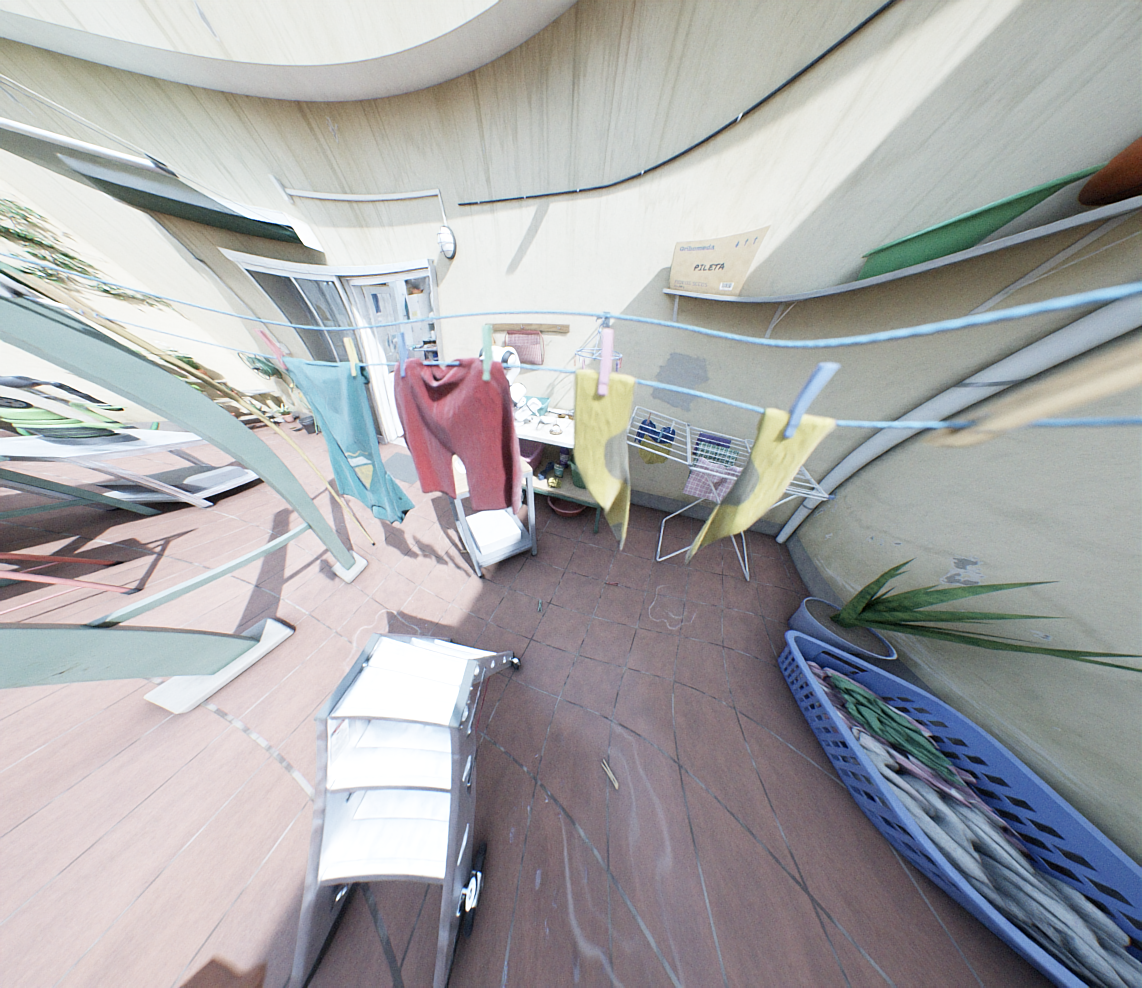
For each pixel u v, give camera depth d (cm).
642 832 97.5
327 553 198.0
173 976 97.0
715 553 205.7
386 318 282.9
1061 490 114.8
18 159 308.9
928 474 135.4
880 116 109.7
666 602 174.5
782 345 24.5
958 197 113.5
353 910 94.4
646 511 250.2
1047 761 112.7
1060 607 110.5
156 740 127.7
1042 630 111.9
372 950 91.4
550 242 157.8
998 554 118.3
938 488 131.8
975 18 104.3
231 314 58.4
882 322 128.1
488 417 44.9
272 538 210.0
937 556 127.2
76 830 117.4
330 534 163.1
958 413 136.6
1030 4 103.4
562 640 156.1
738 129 115.3
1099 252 116.9
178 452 262.3
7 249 333.1
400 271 207.1
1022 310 21.3
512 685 130.6
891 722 113.5
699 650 142.3
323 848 79.3
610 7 117.6
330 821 78.6
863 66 107.8
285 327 312.0
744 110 113.9
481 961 88.7
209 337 388.0
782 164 115.5
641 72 118.4
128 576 192.0
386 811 85.0
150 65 204.4
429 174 162.4
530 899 91.6
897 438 143.2
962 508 125.8
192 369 107.9
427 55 136.9
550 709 120.3
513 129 138.0
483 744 109.6
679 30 113.8
